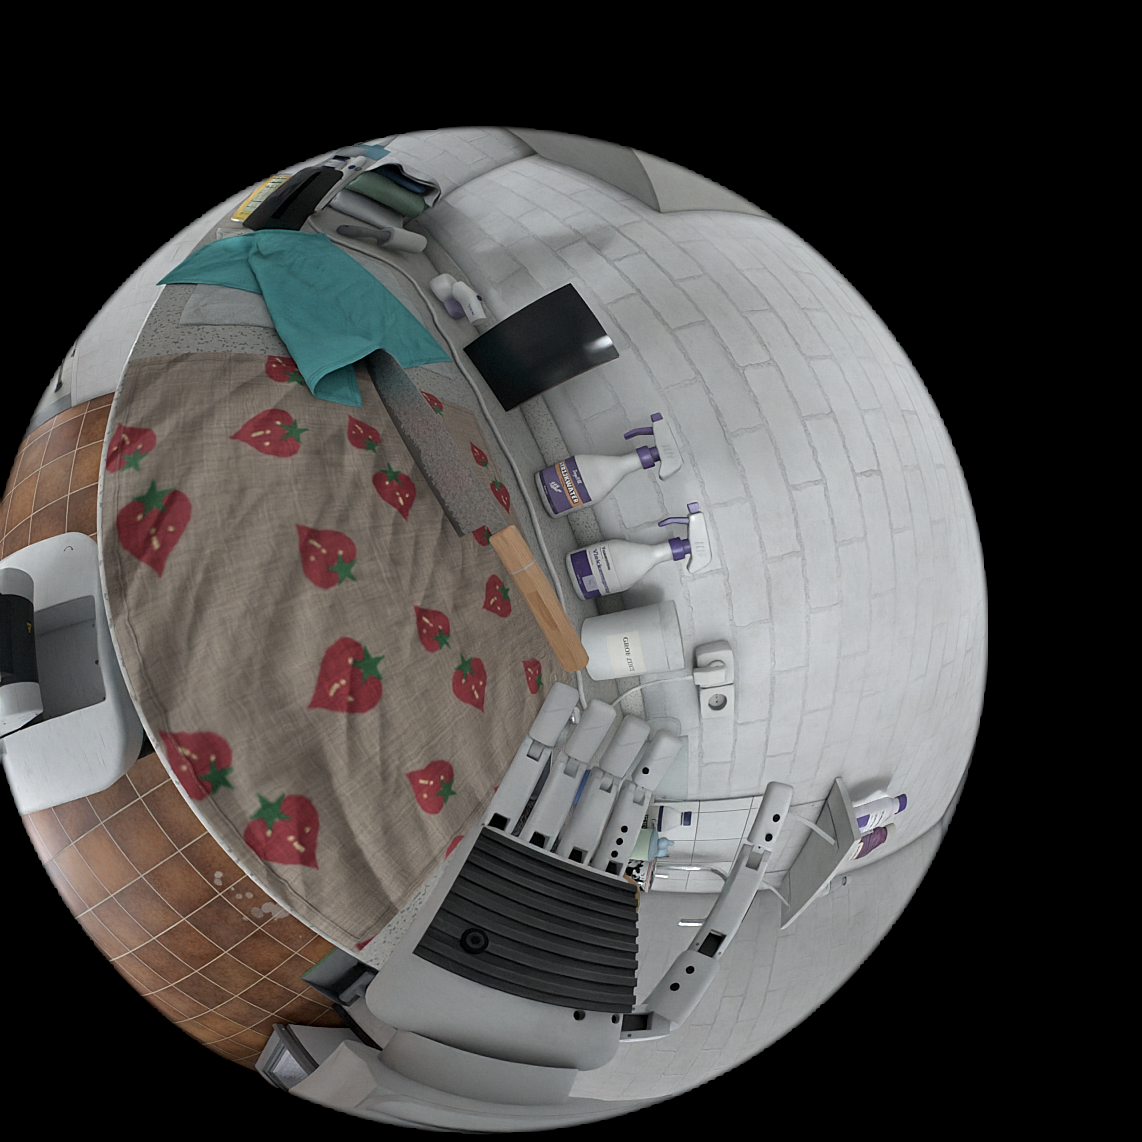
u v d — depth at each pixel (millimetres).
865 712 236
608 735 471
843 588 246
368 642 154
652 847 353
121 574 53
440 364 266
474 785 196
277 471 118
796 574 304
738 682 424
